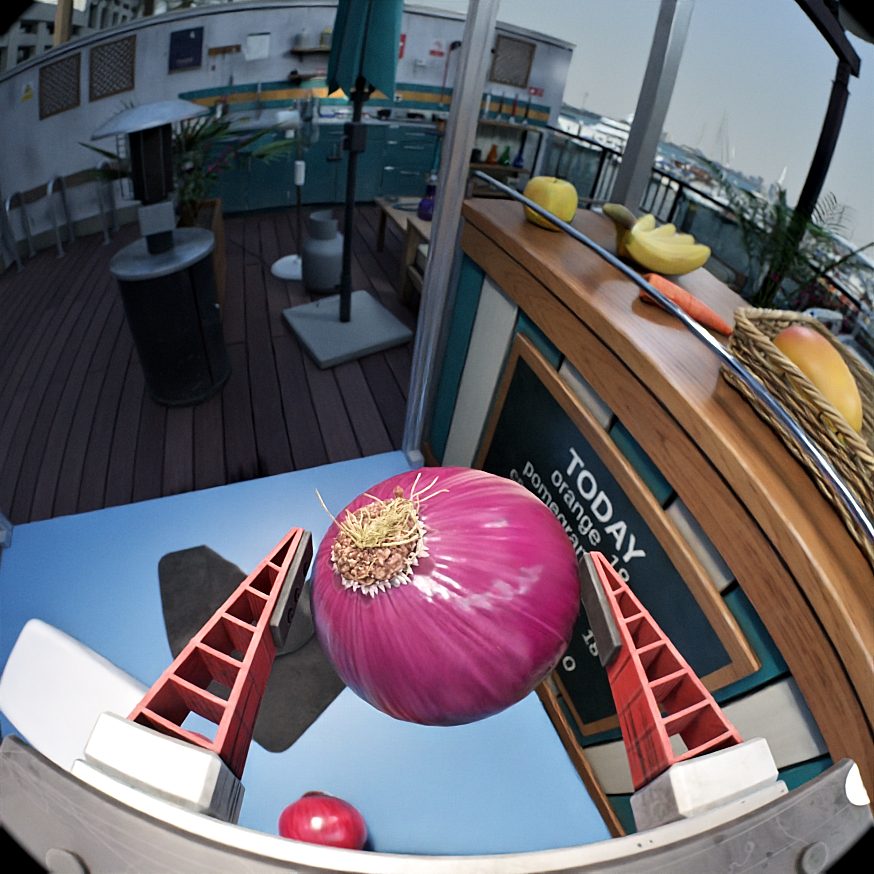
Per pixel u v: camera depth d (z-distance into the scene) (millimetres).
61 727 230
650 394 353
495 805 321
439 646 86
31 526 425
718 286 543
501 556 95
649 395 353
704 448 302
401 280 2511
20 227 2638
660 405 344
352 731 365
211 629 74
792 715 216
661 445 349
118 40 1894
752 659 260
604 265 482
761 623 262
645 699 68
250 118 3167
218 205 2277
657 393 341
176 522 495
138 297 1355
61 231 2968
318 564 106
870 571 204
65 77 1850
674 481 340
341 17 1139
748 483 264
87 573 411
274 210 3552
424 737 371
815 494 256
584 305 406
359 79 1358
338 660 97
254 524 517
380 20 1135
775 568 245
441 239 401
